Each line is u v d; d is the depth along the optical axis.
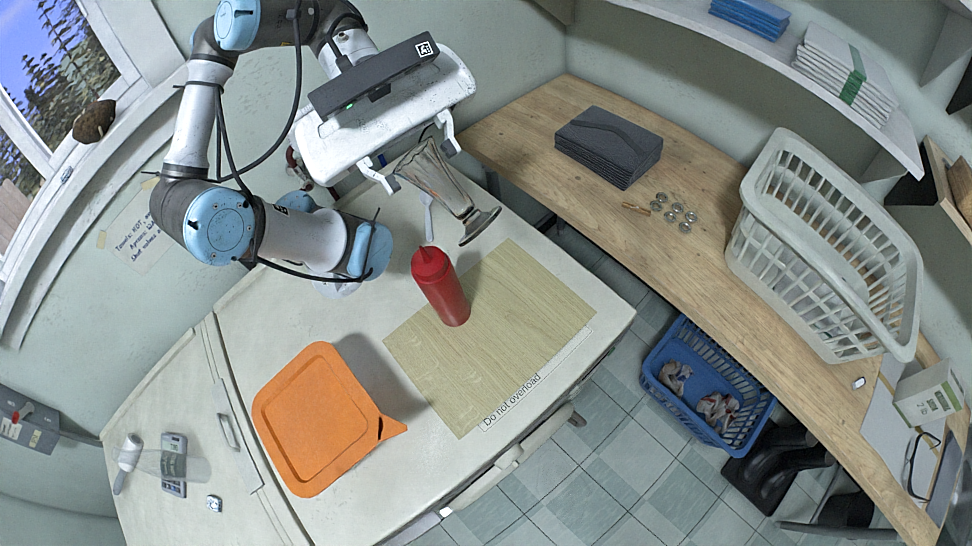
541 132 0.926
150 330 0.601
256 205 0.290
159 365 0.591
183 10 0.319
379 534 0.399
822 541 0.668
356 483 0.447
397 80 0.316
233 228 0.263
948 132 0.179
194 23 0.351
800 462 0.823
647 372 1.120
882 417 0.346
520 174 0.847
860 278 0.490
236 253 0.272
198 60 0.245
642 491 1.096
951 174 0.165
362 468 0.460
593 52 0.951
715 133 0.796
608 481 1.149
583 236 1.778
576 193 0.789
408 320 0.586
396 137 0.346
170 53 0.345
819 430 0.407
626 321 0.531
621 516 1.057
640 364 1.388
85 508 0.496
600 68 0.979
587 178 0.810
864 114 0.265
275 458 0.383
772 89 0.563
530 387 0.500
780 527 0.780
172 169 0.265
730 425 1.112
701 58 0.676
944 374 0.204
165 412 0.534
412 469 0.453
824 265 0.369
